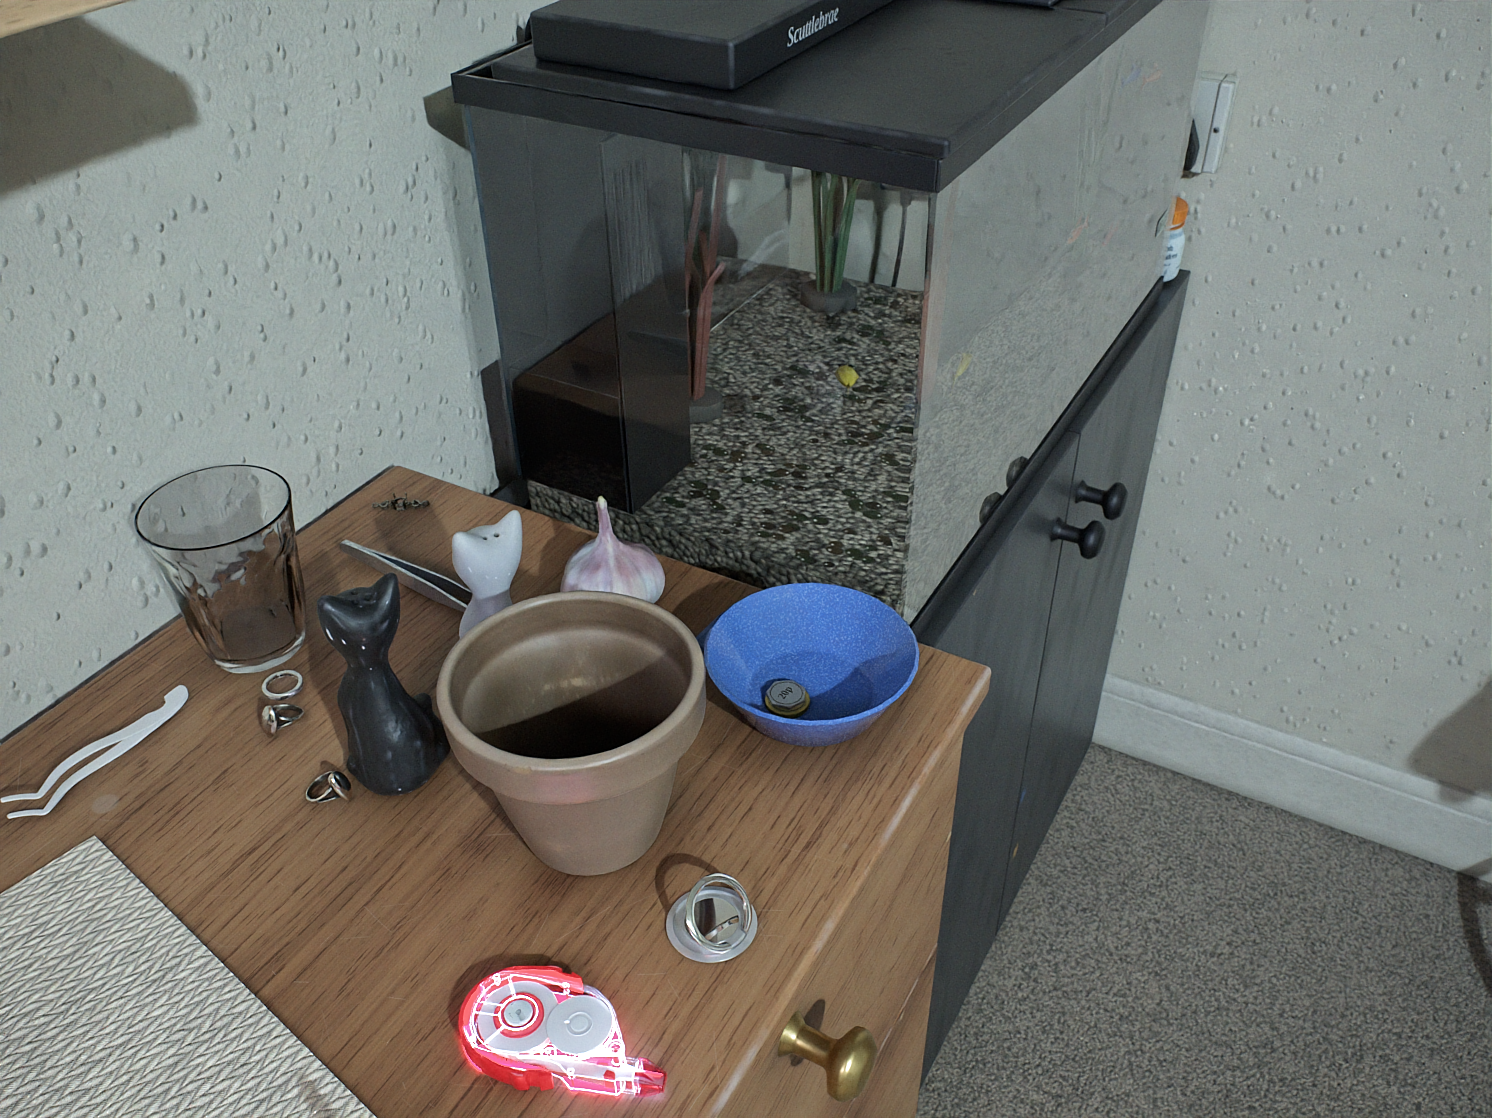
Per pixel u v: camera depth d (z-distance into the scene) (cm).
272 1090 50.3
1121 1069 137.3
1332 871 157.7
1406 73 115.7
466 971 54.8
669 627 57.5
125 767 64.6
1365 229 124.4
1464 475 132.5
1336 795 160.3
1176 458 147.8
